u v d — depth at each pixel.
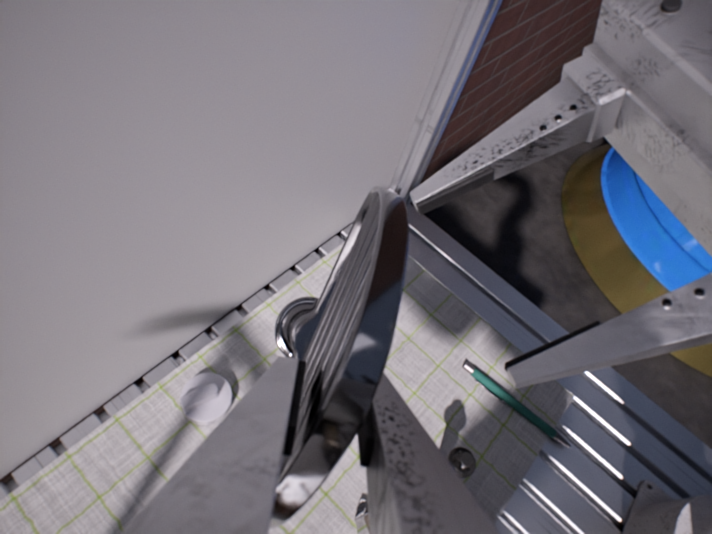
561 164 2.004
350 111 0.439
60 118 0.229
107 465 0.430
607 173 1.785
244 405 0.096
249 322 0.536
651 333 0.139
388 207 0.140
